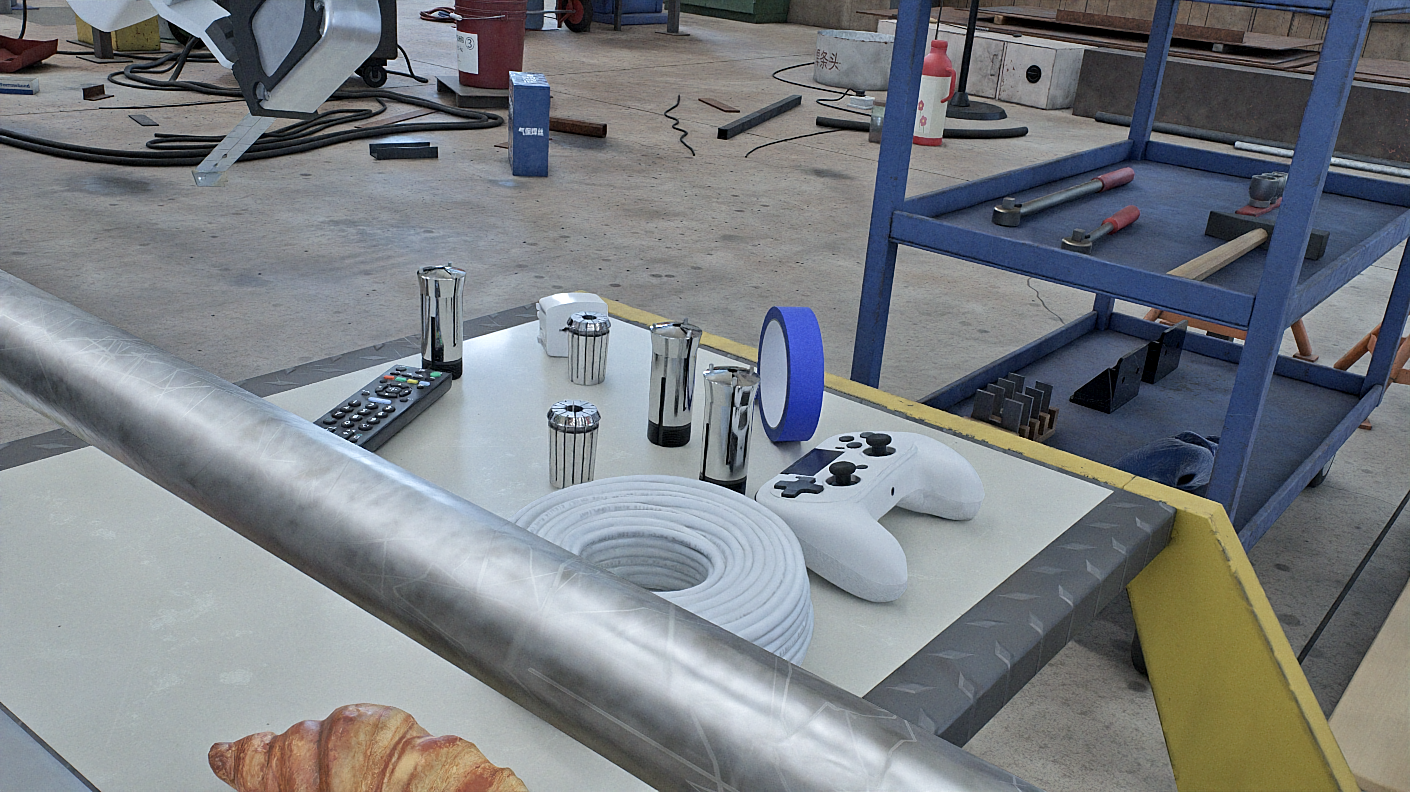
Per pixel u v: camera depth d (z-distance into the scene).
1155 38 2.139
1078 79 6.209
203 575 0.678
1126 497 0.863
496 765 0.552
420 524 0.180
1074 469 0.900
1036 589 0.735
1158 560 0.875
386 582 0.179
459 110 4.743
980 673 0.649
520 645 0.164
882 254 1.569
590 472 0.807
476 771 0.509
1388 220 1.882
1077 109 6.011
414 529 0.179
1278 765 0.859
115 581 0.666
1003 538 0.790
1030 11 7.237
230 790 0.525
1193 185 2.031
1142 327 2.296
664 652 0.154
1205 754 0.890
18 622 0.626
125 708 0.570
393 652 0.625
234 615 0.645
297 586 0.675
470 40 4.994
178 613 0.643
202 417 0.209
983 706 0.642
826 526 0.695
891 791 0.135
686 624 0.159
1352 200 2.008
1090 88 5.947
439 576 0.173
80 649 0.609
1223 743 0.879
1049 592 0.733
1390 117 5.196
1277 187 1.882
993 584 0.735
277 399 0.905
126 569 0.678
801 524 0.704
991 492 0.852
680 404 0.867
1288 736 0.849
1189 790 0.905
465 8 4.947
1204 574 0.857
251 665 0.606
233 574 0.681
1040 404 1.778
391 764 0.497
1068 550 0.783
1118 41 6.529
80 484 0.763
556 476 0.804
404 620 0.179
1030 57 6.119
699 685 0.150
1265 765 0.864
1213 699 0.876
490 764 0.519
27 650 0.605
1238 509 1.650
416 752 0.505
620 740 0.154
